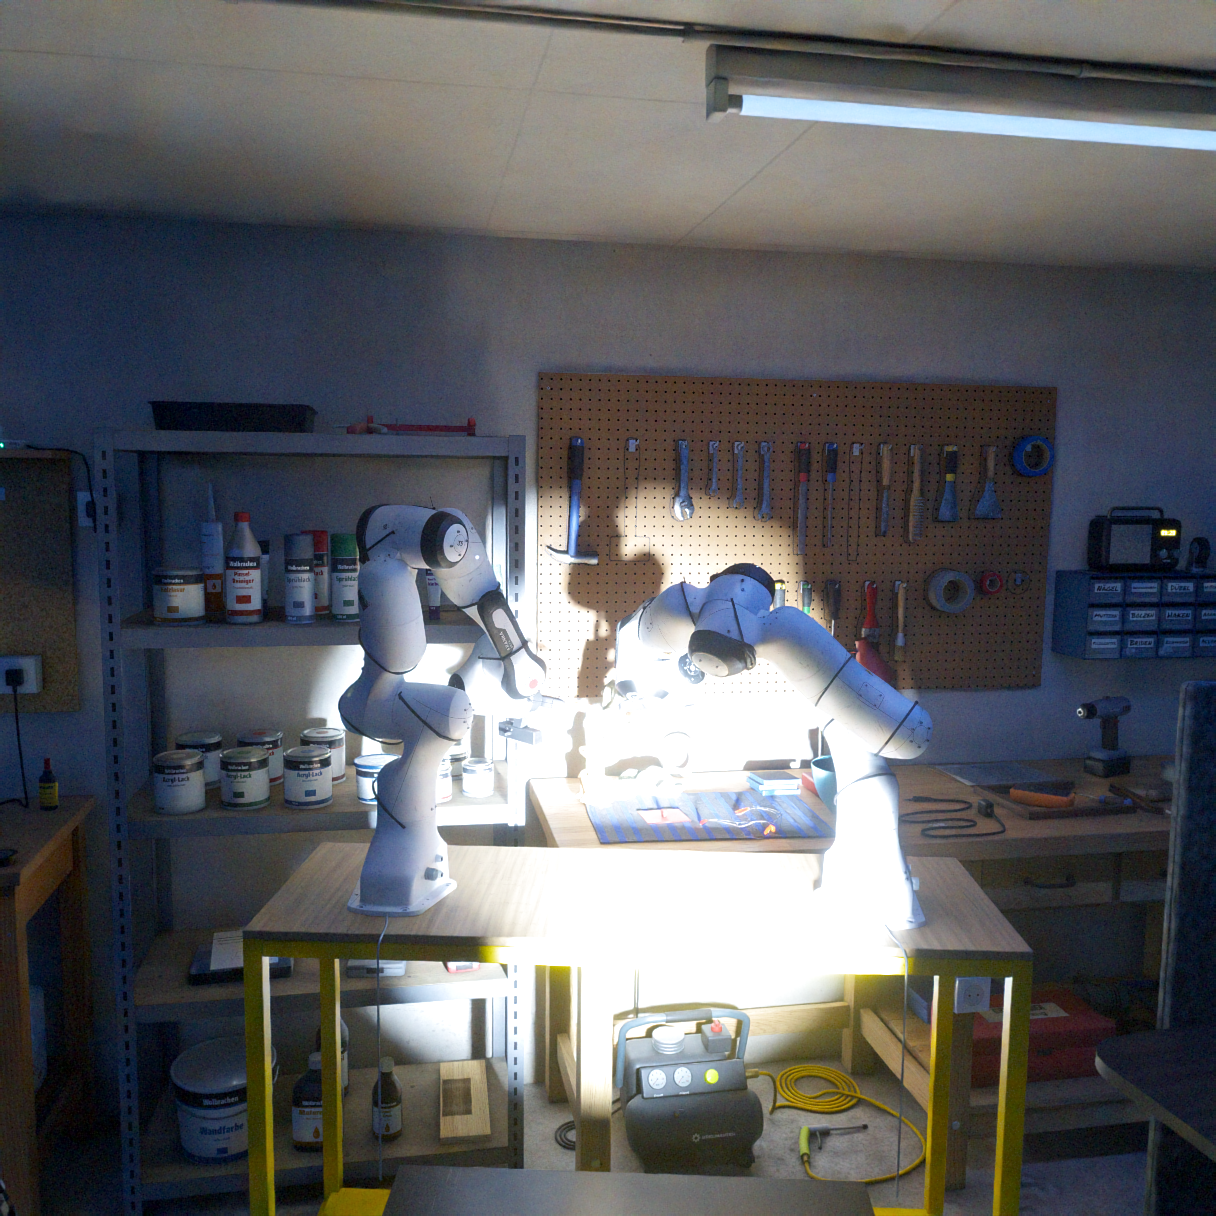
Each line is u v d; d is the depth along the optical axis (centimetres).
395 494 280.1
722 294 289.8
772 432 294.0
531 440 284.9
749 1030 305.4
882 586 304.7
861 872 191.6
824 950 179.8
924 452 302.6
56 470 261.5
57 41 156.4
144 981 251.0
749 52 152.2
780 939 182.1
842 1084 304.2
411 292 275.3
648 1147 261.3
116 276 262.4
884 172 217.2
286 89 174.6
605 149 204.2
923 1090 271.1
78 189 236.6
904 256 296.4
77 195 241.7
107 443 225.3
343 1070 276.9
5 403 261.1
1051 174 217.3
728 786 287.7
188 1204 252.1
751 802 271.9
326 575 261.1
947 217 252.9
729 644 183.8
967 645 311.5
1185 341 316.0
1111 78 162.3
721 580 192.3
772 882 208.2
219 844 281.7
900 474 302.0
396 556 190.4
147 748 275.8
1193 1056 178.4
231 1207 251.2
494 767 282.2
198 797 242.5
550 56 159.9
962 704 315.9
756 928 186.5
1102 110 164.3
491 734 291.6
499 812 249.4
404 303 275.3
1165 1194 191.5
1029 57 158.4
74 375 263.2
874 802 194.2
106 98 179.6
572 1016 292.9
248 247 267.1
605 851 224.7
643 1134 261.5
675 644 197.9
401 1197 216.8
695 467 291.2
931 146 200.3
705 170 217.2
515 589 244.1
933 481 304.0
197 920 282.9
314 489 276.3
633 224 263.1
